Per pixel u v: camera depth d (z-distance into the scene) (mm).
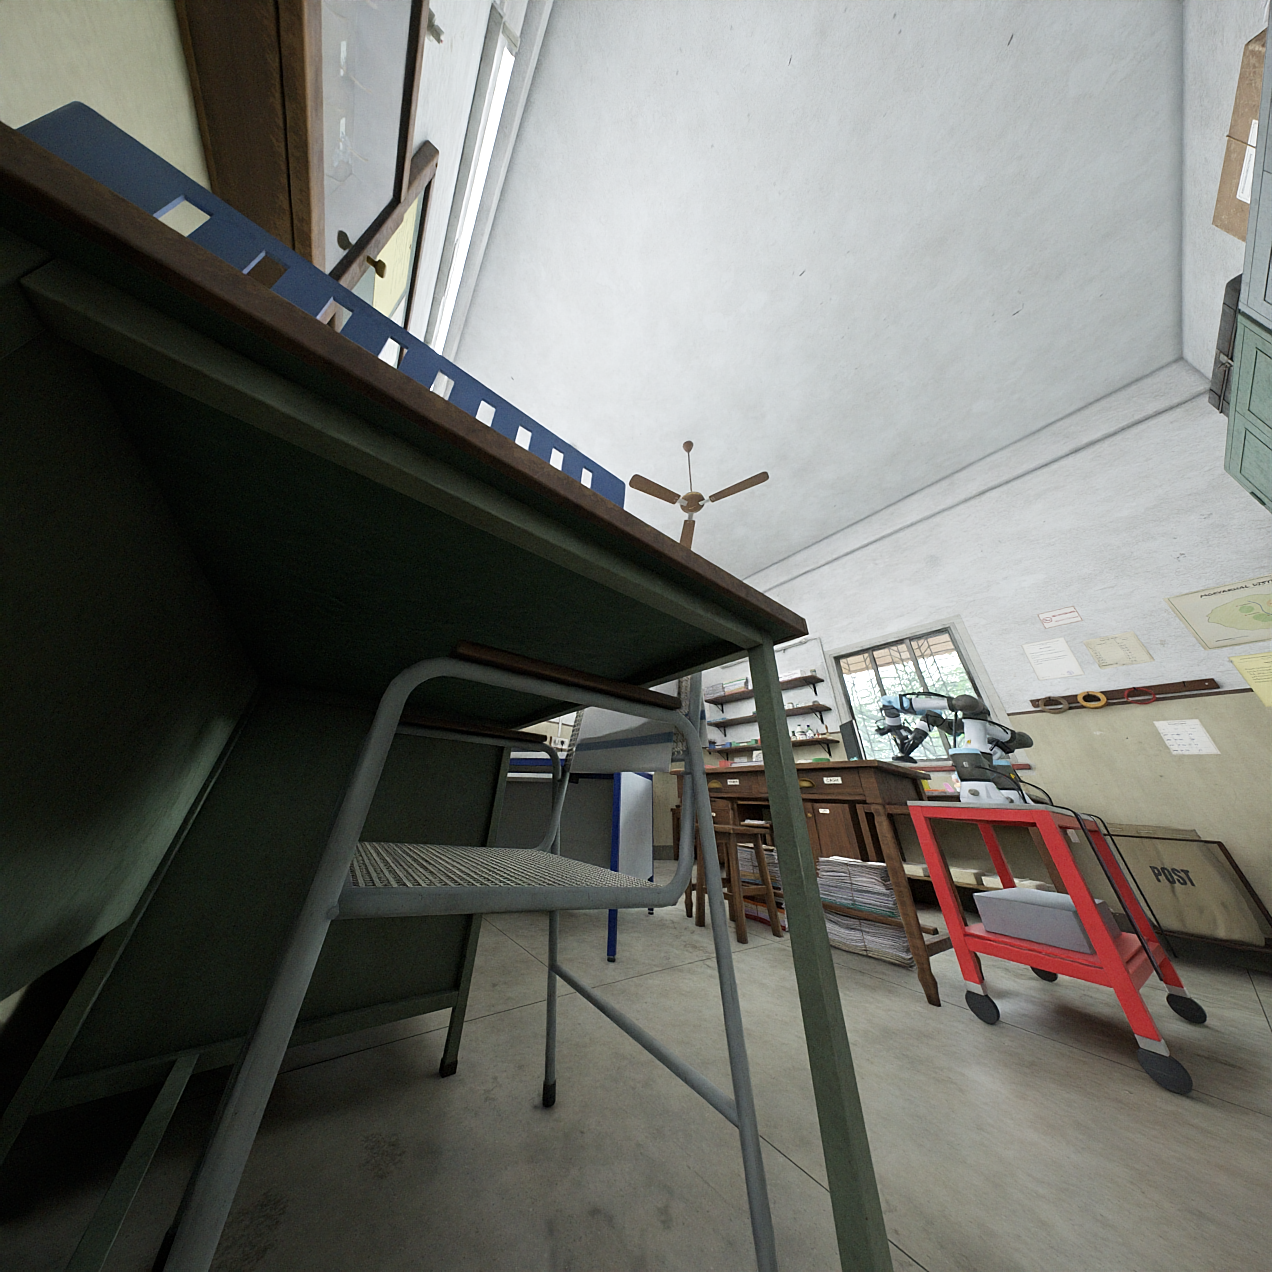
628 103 1826
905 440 3275
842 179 2000
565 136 1919
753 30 1657
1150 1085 918
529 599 433
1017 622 2932
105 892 499
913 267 2289
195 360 194
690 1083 480
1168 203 2053
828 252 2241
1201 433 2537
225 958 674
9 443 196
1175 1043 1124
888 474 3593
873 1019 1099
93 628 296
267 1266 467
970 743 1524
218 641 525
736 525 4302
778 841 371
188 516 334
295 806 788
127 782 438
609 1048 884
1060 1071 937
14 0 202
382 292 846
